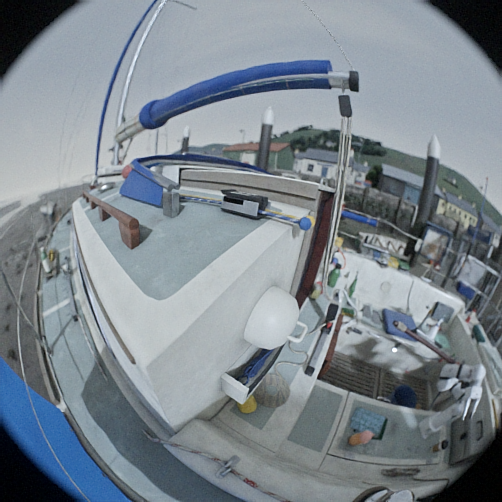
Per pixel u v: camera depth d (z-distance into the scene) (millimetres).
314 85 582
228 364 367
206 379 292
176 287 254
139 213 510
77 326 572
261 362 483
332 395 649
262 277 356
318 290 1179
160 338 186
